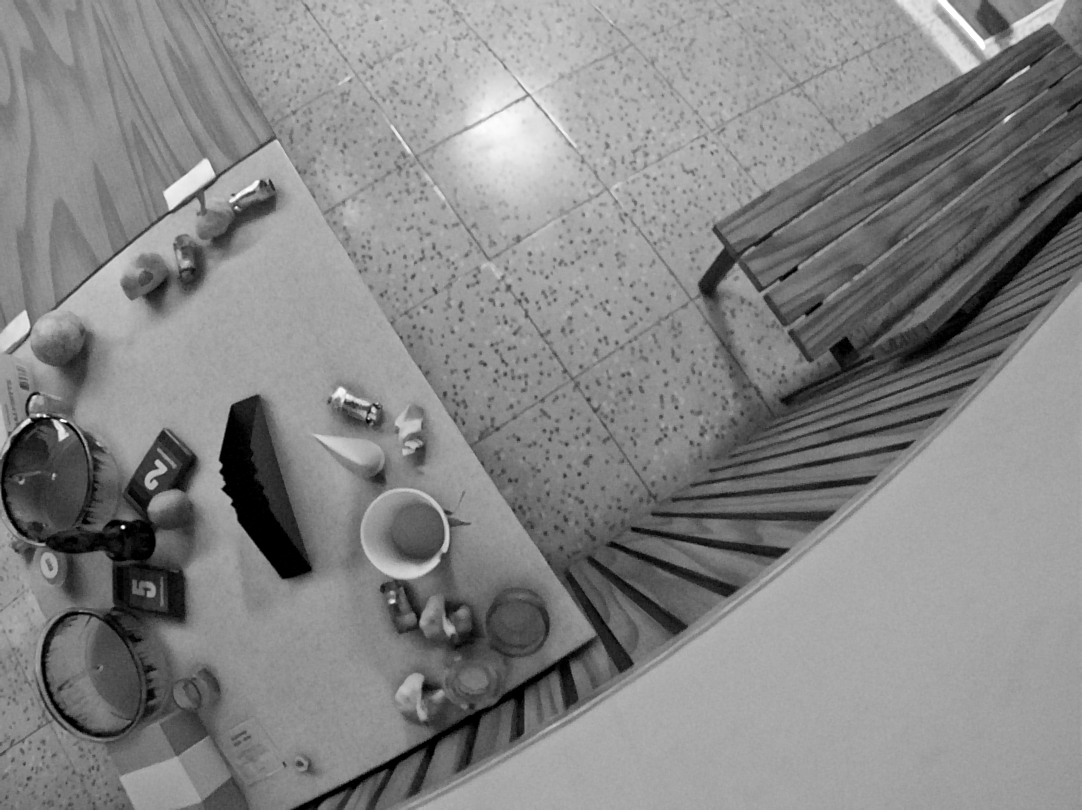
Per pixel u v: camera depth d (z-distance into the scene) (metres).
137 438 0.741
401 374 0.756
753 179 1.833
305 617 0.707
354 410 0.724
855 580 0.420
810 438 1.033
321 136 1.851
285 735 0.681
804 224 1.317
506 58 1.901
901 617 0.323
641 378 1.727
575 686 0.640
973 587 0.289
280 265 0.779
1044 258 0.849
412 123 1.857
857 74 1.918
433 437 0.744
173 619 0.702
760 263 1.300
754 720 0.333
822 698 0.305
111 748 0.587
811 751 0.264
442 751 0.637
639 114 1.866
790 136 1.863
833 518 0.568
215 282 0.776
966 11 1.999
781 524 0.678
